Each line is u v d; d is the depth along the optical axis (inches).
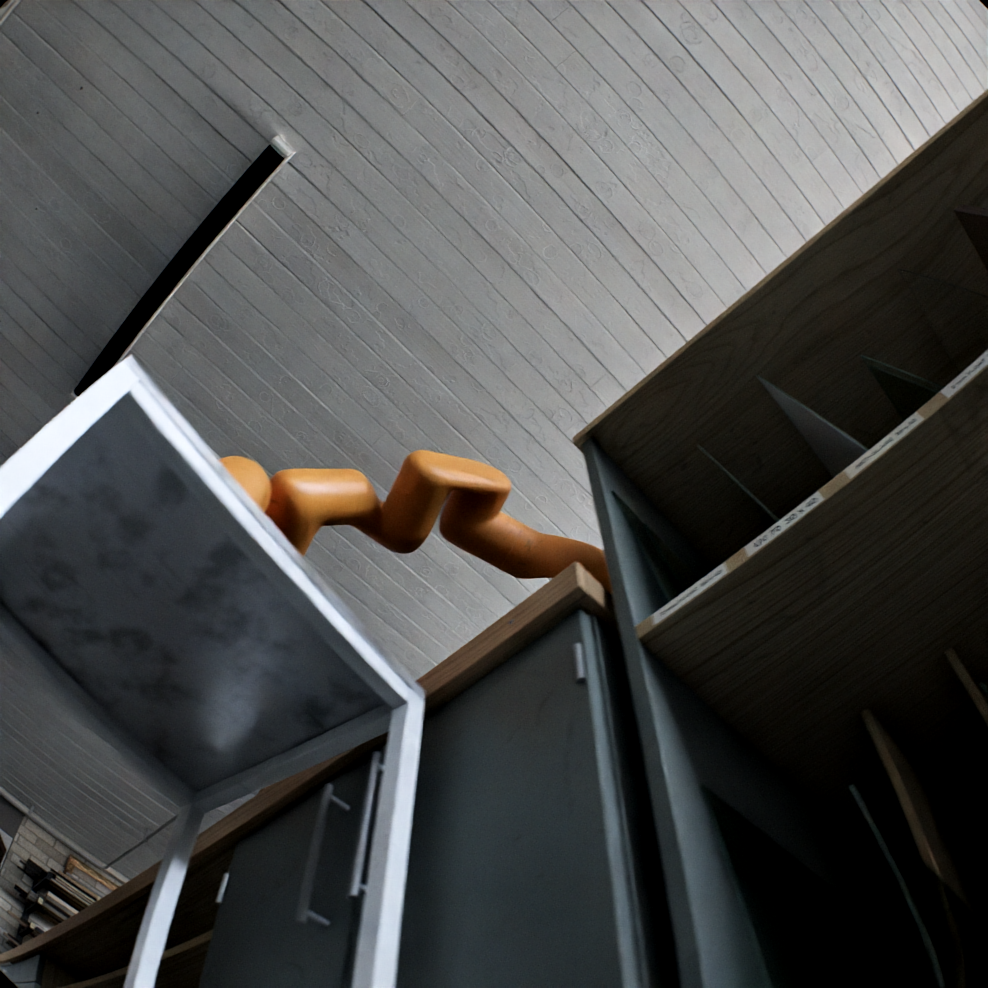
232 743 34.69
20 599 31.26
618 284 99.97
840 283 40.51
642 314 101.74
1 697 138.26
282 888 33.33
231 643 31.86
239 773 35.43
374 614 124.87
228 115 90.02
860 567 27.56
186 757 35.33
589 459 43.19
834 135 89.44
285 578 29.16
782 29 83.36
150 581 30.52
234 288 100.84
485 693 32.90
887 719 31.25
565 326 102.78
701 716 29.16
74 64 85.16
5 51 82.23
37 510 29.10
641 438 45.14
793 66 85.60
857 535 26.93
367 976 20.99
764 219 95.23
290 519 43.26
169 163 92.62
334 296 101.20
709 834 22.71
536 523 116.47
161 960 38.61
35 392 107.83
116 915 46.39
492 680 33.23
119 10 81.99
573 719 27.32
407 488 46.86
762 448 45.26
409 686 32.68
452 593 122.58
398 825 26.50
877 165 90.81
